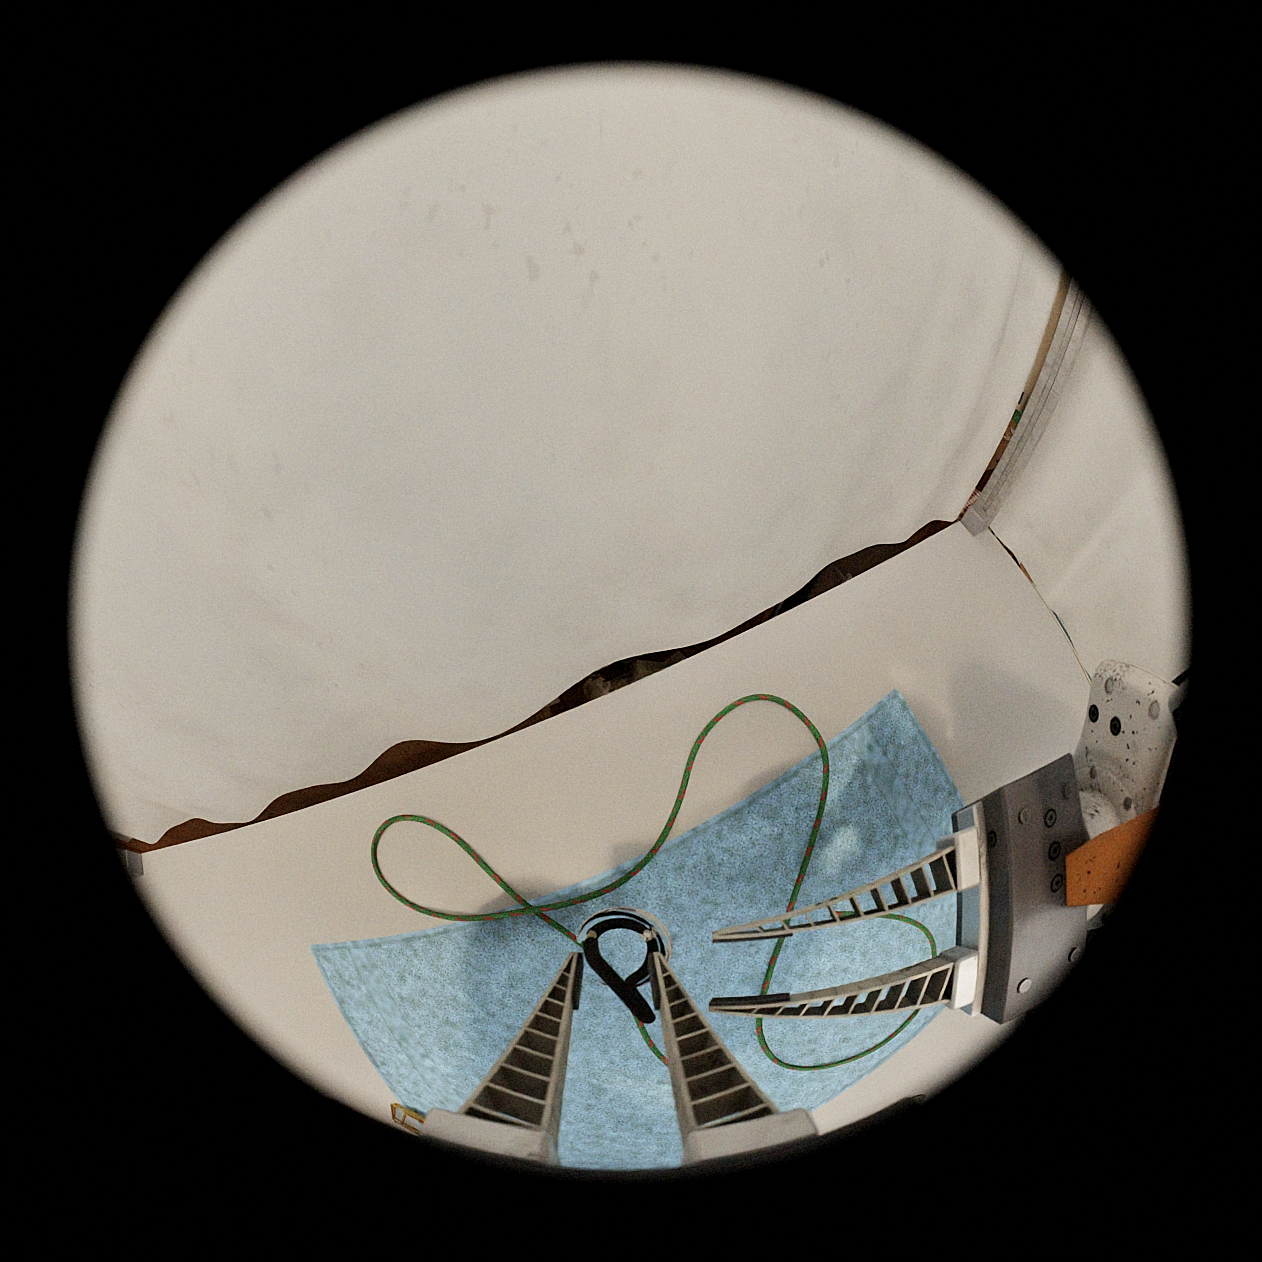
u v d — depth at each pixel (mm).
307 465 96
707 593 295
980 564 431
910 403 238
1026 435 314
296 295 51
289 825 246
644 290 111
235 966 124
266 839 231
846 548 406
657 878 252
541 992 196
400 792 281
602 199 74
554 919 232
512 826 274
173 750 136
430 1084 117
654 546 239
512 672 263
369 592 151
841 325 141
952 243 99
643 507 210
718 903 239
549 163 56
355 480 113
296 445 88
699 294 115
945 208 72
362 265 58
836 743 304
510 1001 189
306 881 219
